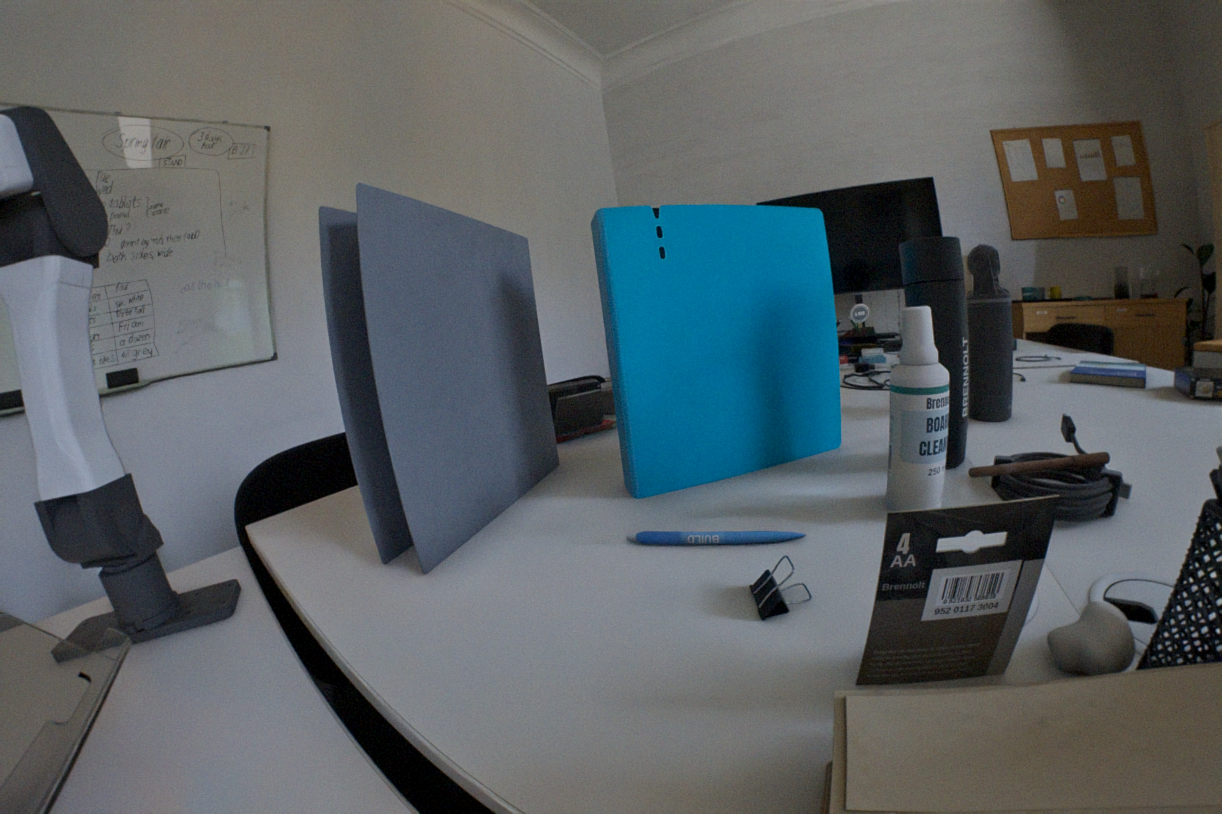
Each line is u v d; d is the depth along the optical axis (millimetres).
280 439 1272
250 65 981
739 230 392
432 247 332
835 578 219
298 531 384
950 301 292
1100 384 459
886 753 65
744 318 405
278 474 491
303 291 1352
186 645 193
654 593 245
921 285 309
